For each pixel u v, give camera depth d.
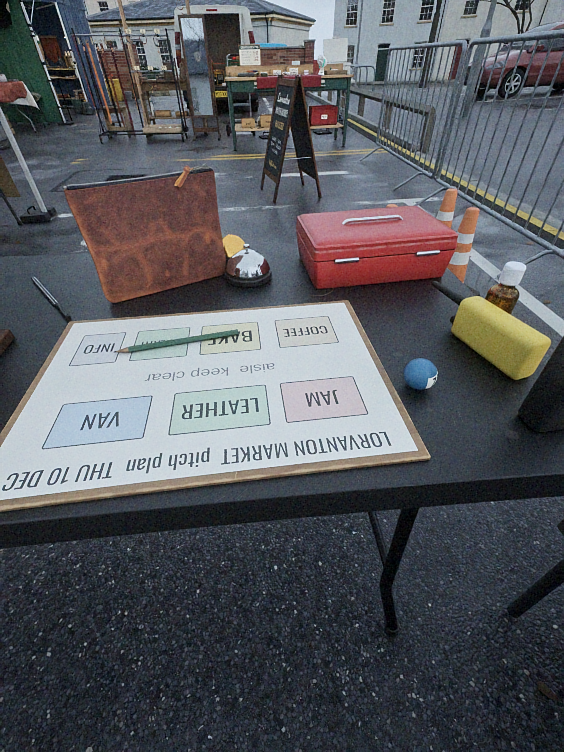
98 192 0.506
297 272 0.682
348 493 0.336
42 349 0.510
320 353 0.481
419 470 0.348
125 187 0.519
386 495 0.344
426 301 0.590
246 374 0.451
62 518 0.321
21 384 0.455
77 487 0.335
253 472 0.343
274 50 12.874
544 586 0.763
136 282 0.601
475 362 0.470
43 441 0.377
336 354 0.478
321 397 0.417
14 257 0.755
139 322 0.547
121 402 0.418
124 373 0.457
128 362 0.474
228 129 6.586
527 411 0.381
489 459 0.357
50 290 0.643
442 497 0.355
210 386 0.435
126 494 0.331
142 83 6.338
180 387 0.435
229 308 0.587
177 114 6.791
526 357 0.414
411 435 0.373
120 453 0.363
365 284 0.636
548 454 0.360
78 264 0.725
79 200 0.501
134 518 0.331
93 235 0.534
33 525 0.323
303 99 3.065
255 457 0.355
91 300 0.614
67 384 0.443
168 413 0.403
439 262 0.626
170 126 6.493
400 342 0.507
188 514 0.335
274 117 3.479
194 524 0.348
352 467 0.348
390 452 0.357
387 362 0.474
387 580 0.723
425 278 0.647
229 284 0.650
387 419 0.390
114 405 0.414
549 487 0.359
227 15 9.313
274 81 5.064
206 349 0.492
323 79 5.125
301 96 3.081
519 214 2.955
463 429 0.386
